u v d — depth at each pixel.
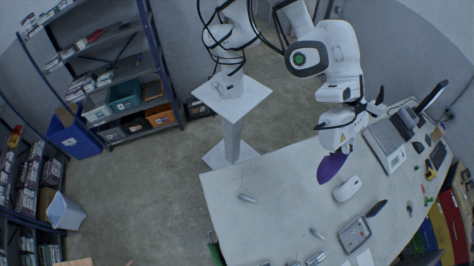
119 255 1.075
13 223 0.485
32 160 0.935
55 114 1.256
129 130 1.589
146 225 1.276
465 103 0.495
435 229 0.598
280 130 1.890
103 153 1.660
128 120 1.704
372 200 0.584
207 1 1.178
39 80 0.911
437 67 0.713
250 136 1.838
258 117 1.988
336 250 0.484
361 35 1.458
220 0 0.502
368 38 1.384
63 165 1.406
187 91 1.954
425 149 0.729
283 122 1.955
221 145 1.755
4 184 0.457
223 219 0.568
